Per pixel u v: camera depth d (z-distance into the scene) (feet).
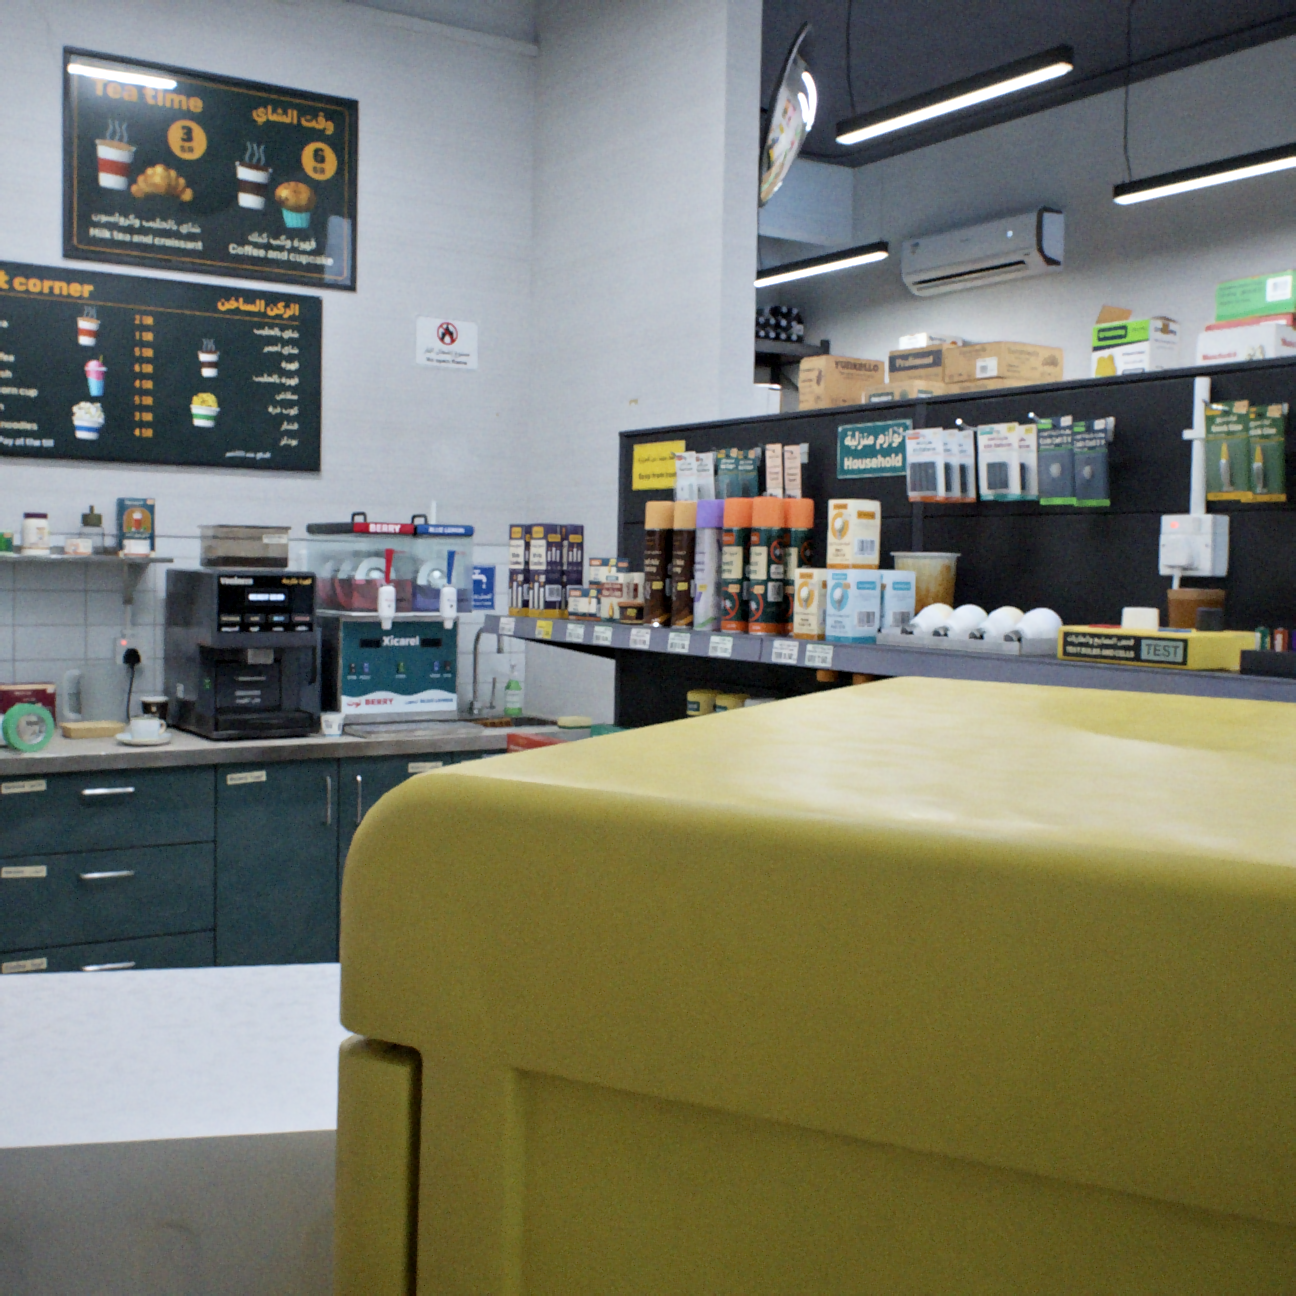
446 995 2.376
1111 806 2.279
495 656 17.229
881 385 22.661
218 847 13.682
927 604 8.382
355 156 15.976
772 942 2.138
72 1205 4.597
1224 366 7.248
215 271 15.260
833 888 2.096
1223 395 7.262
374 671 15.027
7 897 12.737
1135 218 27.664
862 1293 2.155
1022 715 3.617
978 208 30.889
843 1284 2.167
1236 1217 1.934
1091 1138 1.958
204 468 15.367
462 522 16.938
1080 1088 1.962
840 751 2.814
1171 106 26.974
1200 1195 1.903
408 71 16.294
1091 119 28.461
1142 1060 1.927
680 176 14.753
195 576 14.210
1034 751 2.922
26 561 14.486
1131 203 27.732
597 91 15.992
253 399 15.514
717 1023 2.179
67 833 12.971
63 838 12.955
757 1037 2.153
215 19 15.166
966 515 8.686
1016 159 30.021
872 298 33.567
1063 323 29.099
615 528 15.810
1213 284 26.316
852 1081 2.095
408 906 2.400
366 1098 2.450
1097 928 1.945
